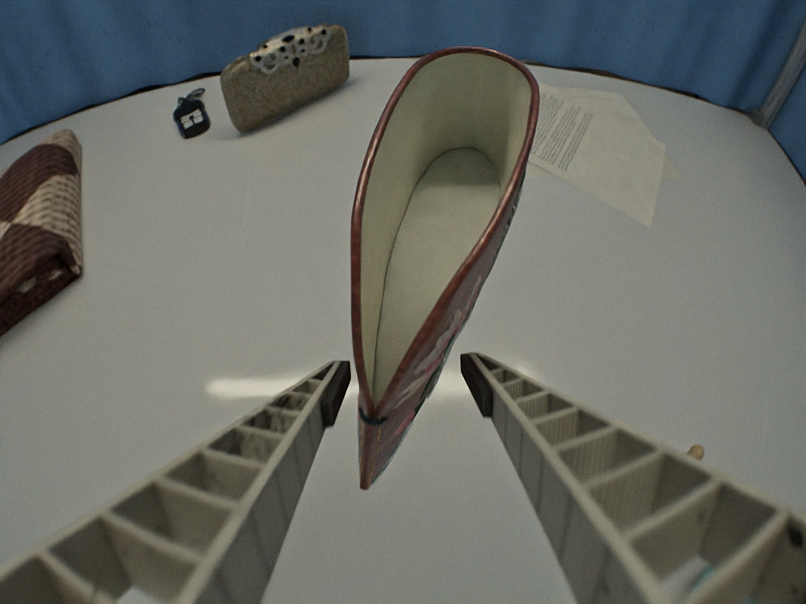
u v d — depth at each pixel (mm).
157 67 563
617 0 492
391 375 126
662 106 587
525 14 537
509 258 415
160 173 479
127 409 331
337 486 309
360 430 106
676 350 365
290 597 262
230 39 546
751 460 302
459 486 310
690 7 455
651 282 404
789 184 526
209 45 555
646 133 537
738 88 582
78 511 276
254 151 491
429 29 574
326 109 532
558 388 349
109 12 444
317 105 538
